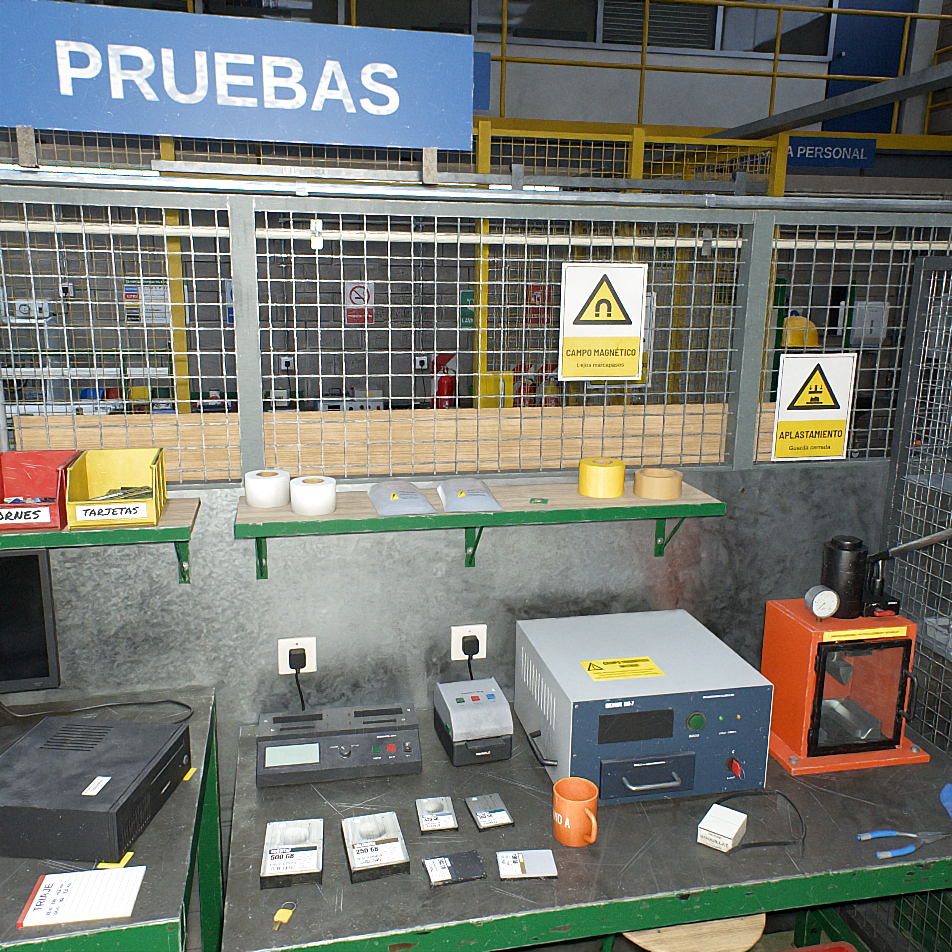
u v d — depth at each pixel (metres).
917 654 2.393
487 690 1.947
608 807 1.746
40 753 1.554
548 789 1.802
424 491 1.976
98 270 6.125
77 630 1.913
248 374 1.874
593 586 2.148
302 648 2.011
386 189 1.862
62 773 1.495
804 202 2.062
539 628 2.000
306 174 3.537
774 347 4.345
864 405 7.174
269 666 2.021
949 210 2.148
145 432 1.932
